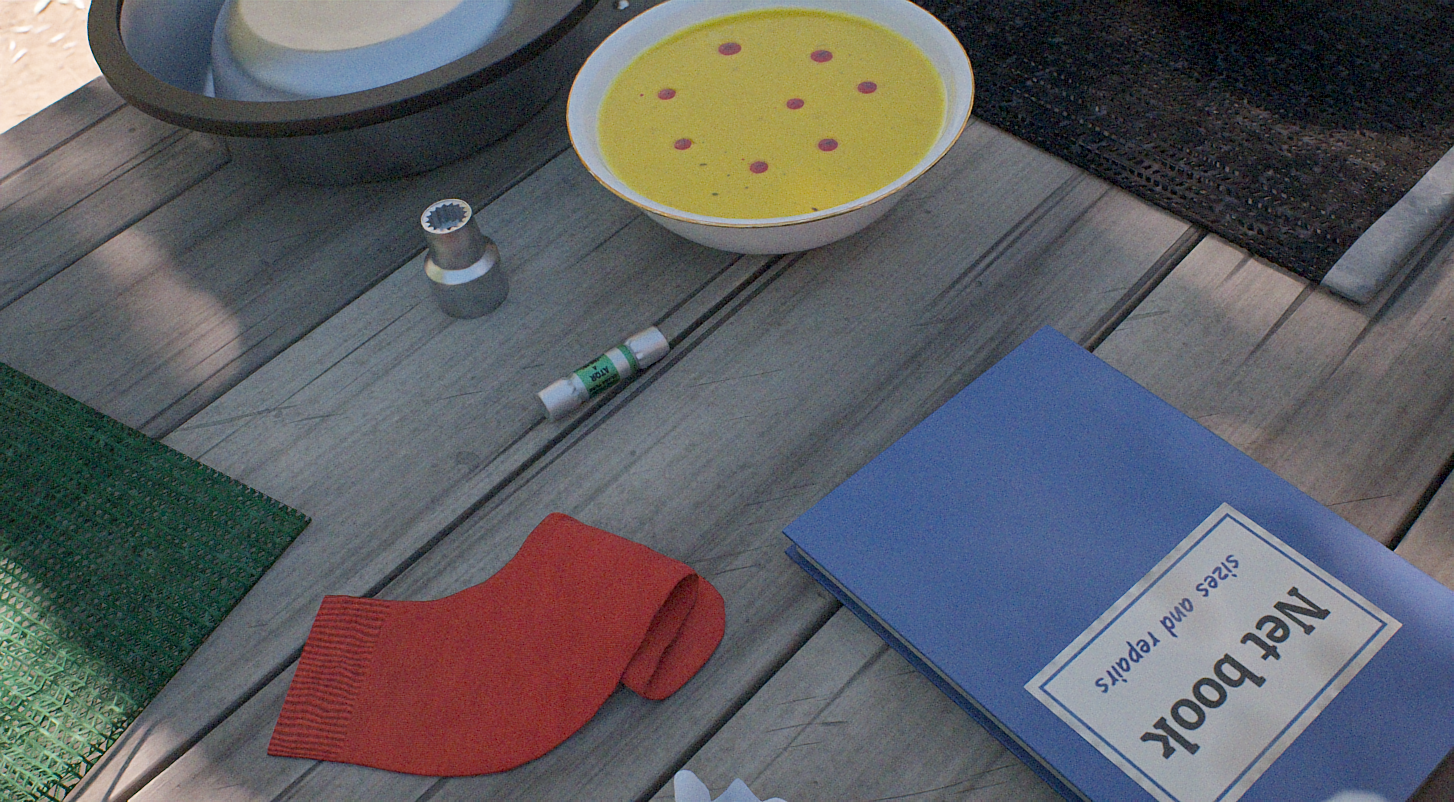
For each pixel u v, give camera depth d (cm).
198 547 48.0
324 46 59.3
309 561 47.4
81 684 44.5
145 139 64.7
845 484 45.4
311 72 58.9
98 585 47.3
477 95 57.2
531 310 54.3
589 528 45.7
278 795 41.7
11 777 43.1
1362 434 46.2
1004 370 47.9
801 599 44.3
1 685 44.8
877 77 54.3
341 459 50.3
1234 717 38.6
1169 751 38.1
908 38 55.6
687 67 56.0
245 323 55.5
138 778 42.6
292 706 43.4
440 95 54.4
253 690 44.5
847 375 50.3
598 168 50.9
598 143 53.3
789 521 46.4
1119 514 43.5
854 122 52.6
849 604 43.8
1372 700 38.5
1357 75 58.1
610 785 40.8
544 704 42.4
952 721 41.0
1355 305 50.0
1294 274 51.3
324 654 44.5
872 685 42.1
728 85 54.9
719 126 53.3
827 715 41.6
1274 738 38.0
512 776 41.3
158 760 43.0
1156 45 60.9
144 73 57.1
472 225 52.1
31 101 221.3
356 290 56.2
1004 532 43.5
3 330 56.9
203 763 42.7
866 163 50.9
